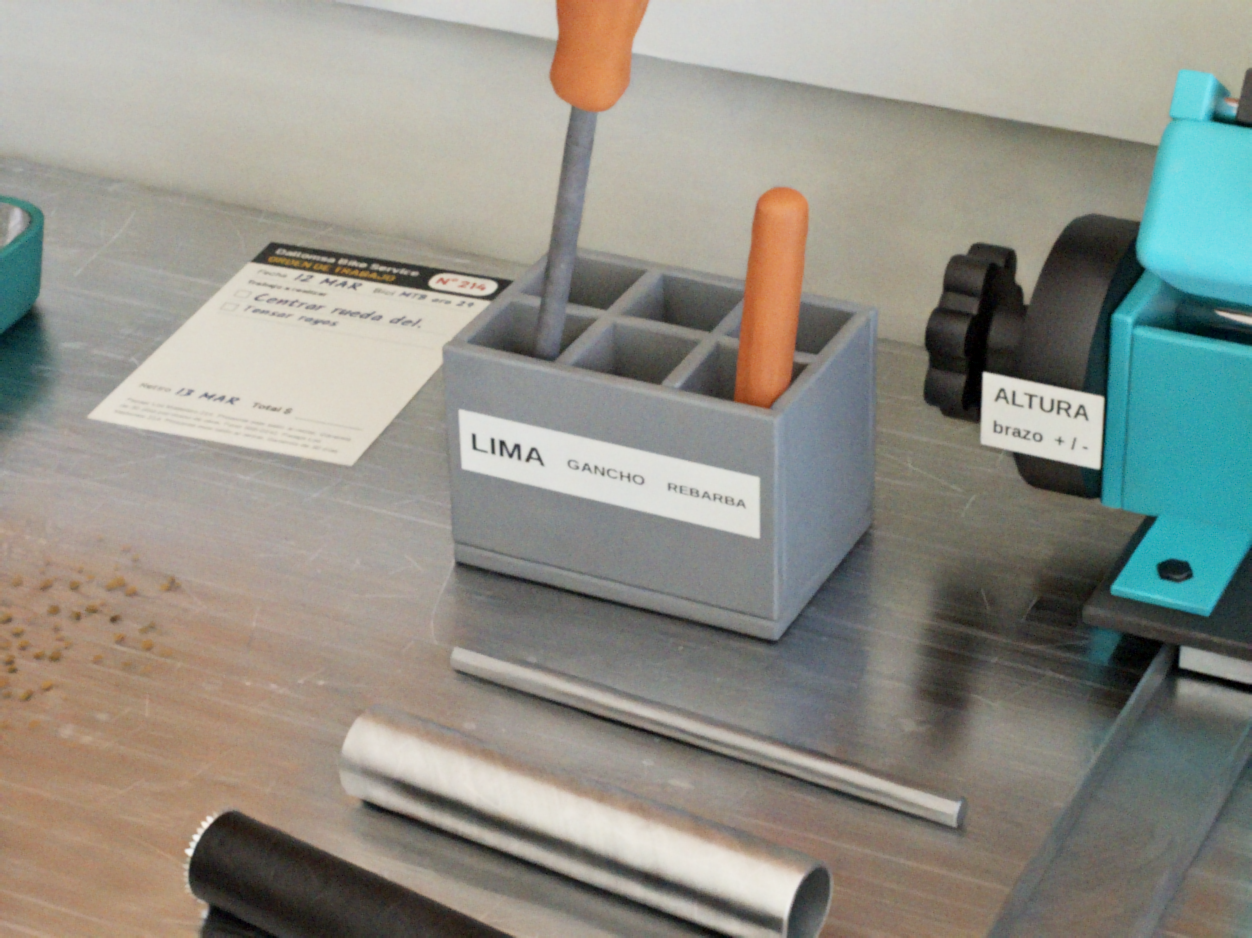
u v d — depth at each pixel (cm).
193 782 99.4
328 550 110.6
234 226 132.0
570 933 92.7
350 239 130.8
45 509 113.3
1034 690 102.6
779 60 117.5
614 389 103.3
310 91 131.3
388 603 107.7
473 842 96.5
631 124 125.2
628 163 126.1
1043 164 118.1
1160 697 101.8
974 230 120.7
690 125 124.1
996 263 109.2
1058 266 104.9
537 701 102.7
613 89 93.7
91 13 134.5
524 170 128.5
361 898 90.0
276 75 131.7
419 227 132.1
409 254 129.6
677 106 123.9
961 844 95.9
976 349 107.9
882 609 106.8
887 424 117.2
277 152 133.5
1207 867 94.7
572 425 104.8
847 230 123.1
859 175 121.8
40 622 107.2
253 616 107.2
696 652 104.9
